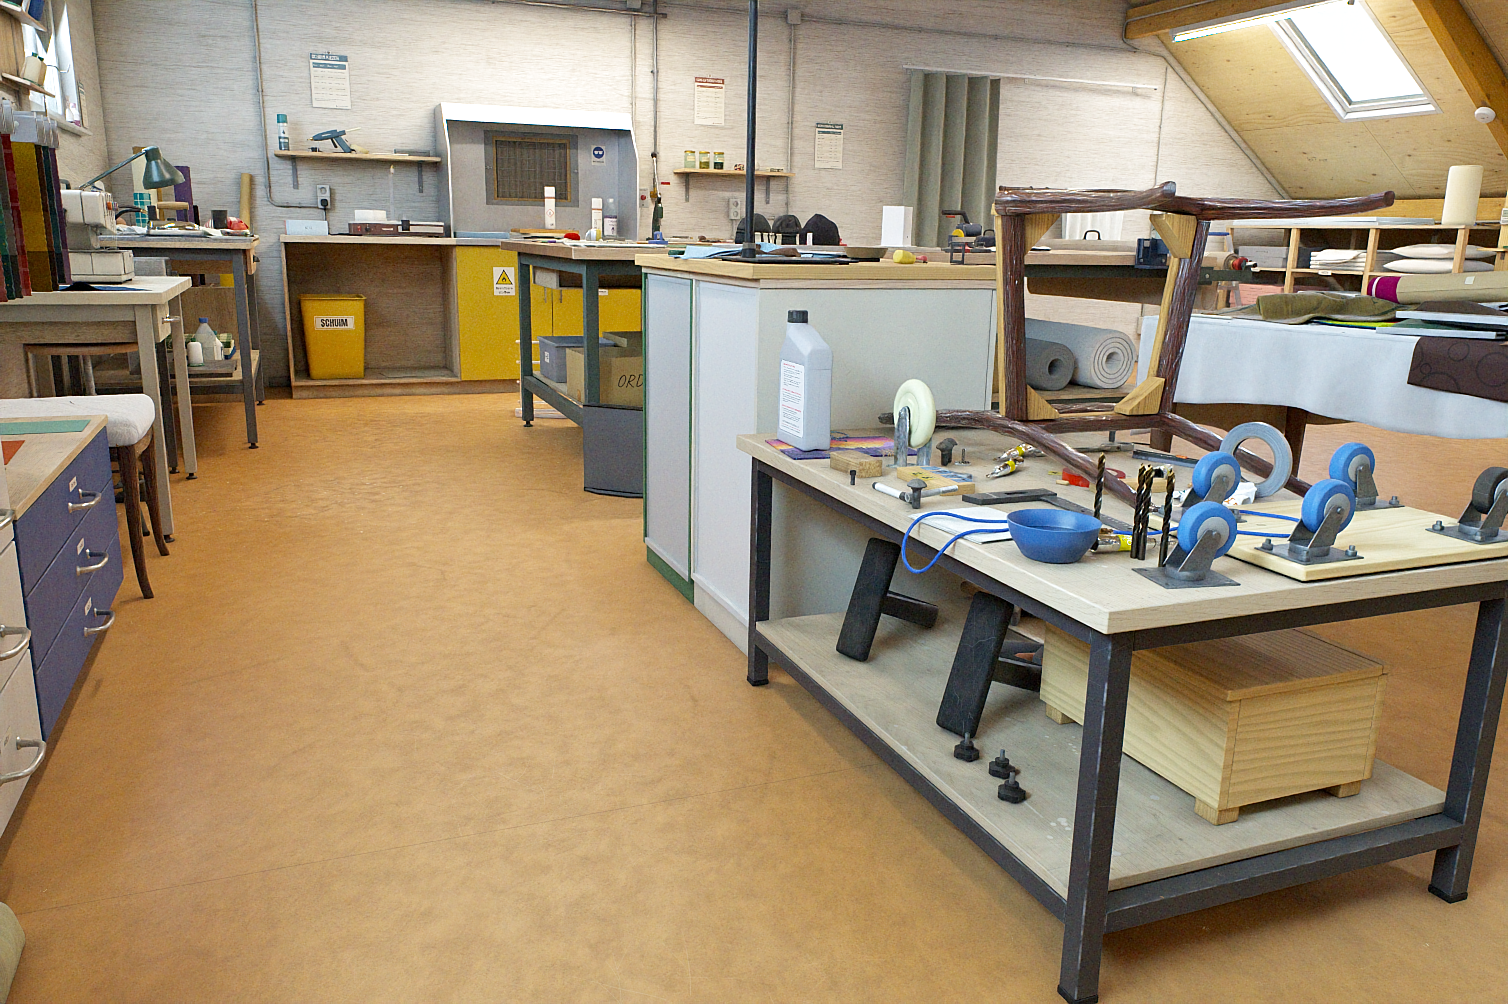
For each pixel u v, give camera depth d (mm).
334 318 6371
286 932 1572
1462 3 6560
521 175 6992
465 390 6692
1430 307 3187
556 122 6698
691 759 2110
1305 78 7972
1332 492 1441
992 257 4732
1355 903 1696
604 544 3542
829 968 1518
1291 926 1635
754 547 2391
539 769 2059
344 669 2504
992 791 1699
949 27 7932
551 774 2041
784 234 5550
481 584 3119
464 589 3073
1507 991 1504
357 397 6452
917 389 1979
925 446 2028
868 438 2331
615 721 2267
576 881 1708
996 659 1865
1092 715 1372
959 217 8130
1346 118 8084
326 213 6708
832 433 2405
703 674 2517
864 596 2209
